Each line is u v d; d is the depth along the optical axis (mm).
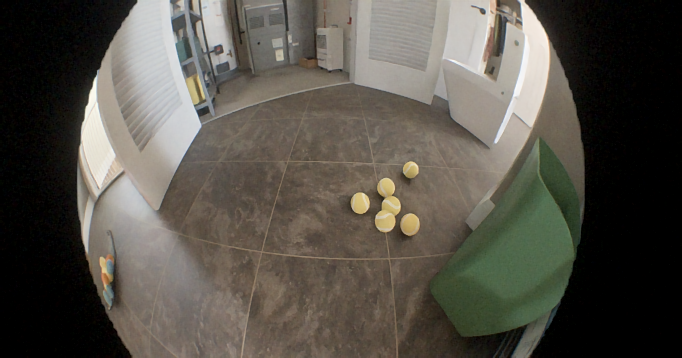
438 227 533
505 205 226
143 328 215
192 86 993
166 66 580
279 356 300
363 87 1474
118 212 518
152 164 538
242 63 2366
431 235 515
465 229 518
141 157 460
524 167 229
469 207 581
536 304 89
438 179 689
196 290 382
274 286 422
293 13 1749
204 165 768
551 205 88
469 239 397
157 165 576
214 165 765
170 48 572
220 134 970
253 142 883
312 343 328
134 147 410
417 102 1289
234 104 1309
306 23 1922
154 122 558
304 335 341
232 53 1881
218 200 619
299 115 1078
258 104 1253
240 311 366
